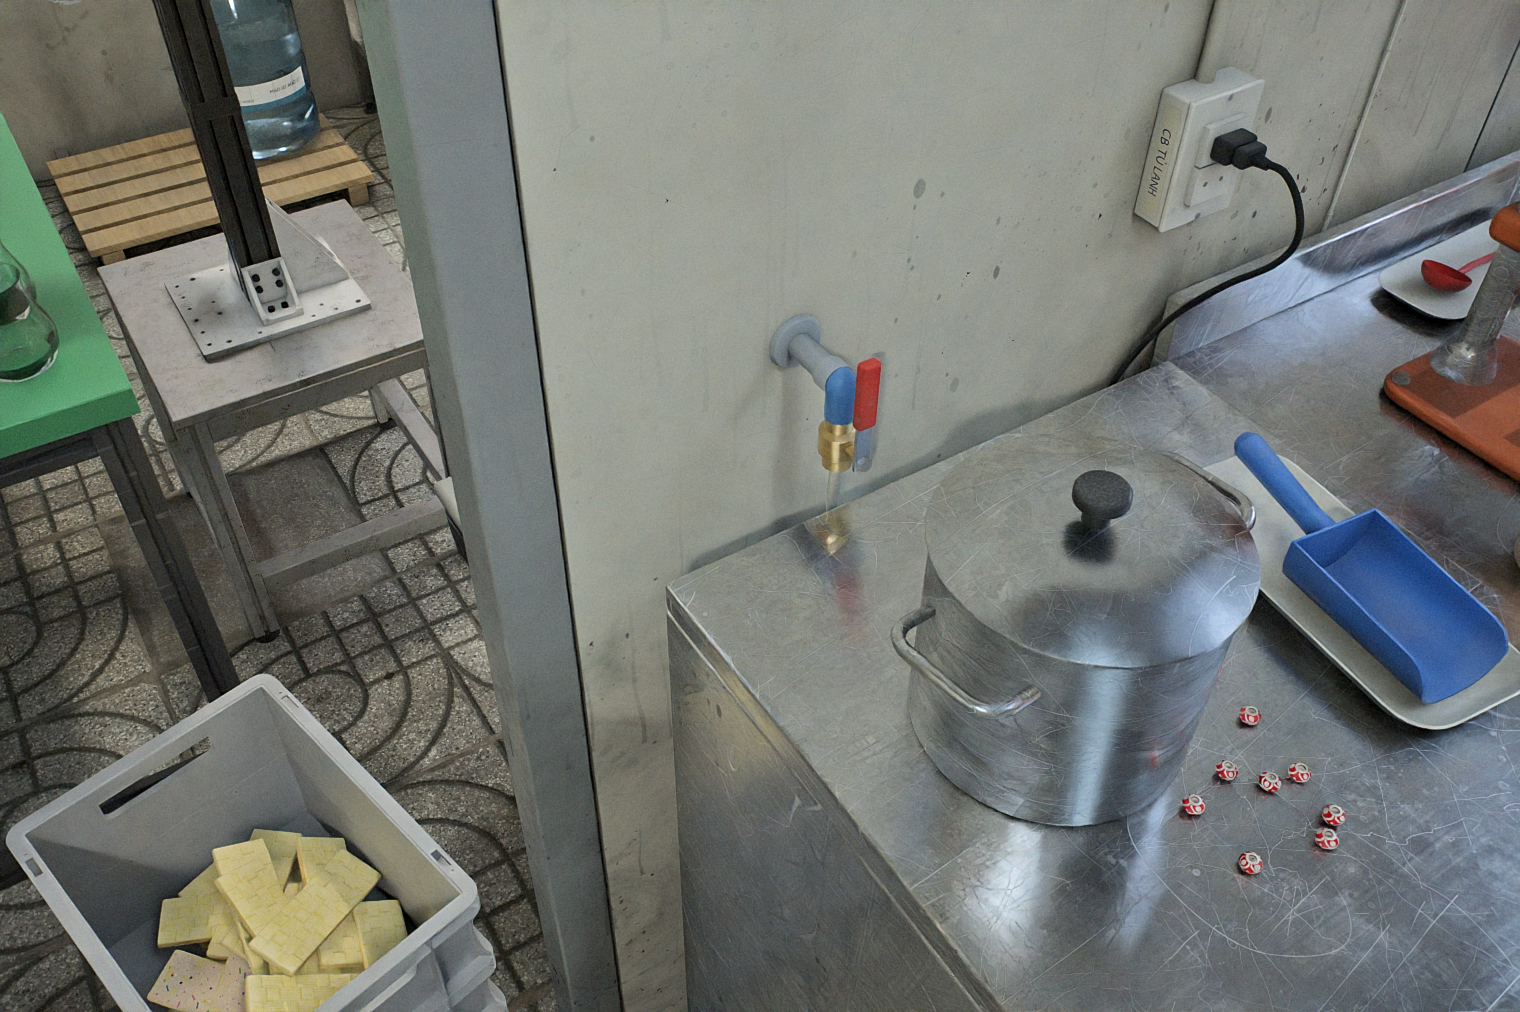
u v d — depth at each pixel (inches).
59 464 51.15
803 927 38.47
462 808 74.41
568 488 38.31
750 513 43.75
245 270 75.19
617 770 48.53
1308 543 36.73
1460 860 31.47
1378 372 49.44
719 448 40.93
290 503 92.60
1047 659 28.02
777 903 39.77
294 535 90.27
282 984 52.65
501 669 42.83
